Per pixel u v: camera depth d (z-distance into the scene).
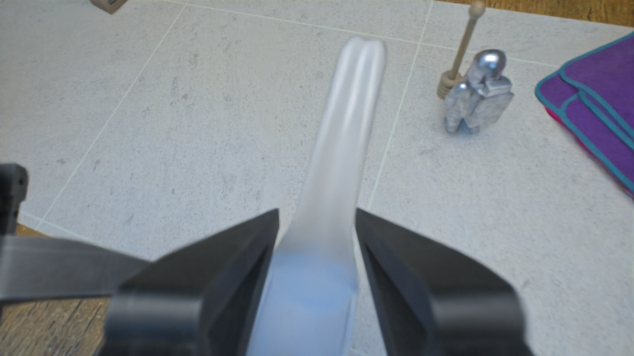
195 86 0.394
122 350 0.065
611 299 0.254
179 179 0.345
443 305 0.068
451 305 0.068
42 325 0.303
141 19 0.455
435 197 0.303
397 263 0.089
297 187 0.325
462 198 0.300
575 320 0.251
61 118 0.400
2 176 0.142
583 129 0.297
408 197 0.306
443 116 0.335
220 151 0.353
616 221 0.275
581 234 0.275
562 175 0.296
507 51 0.357
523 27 0.367
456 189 0.304
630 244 0.267
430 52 0.370
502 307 0.068
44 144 0.388
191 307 0.067
